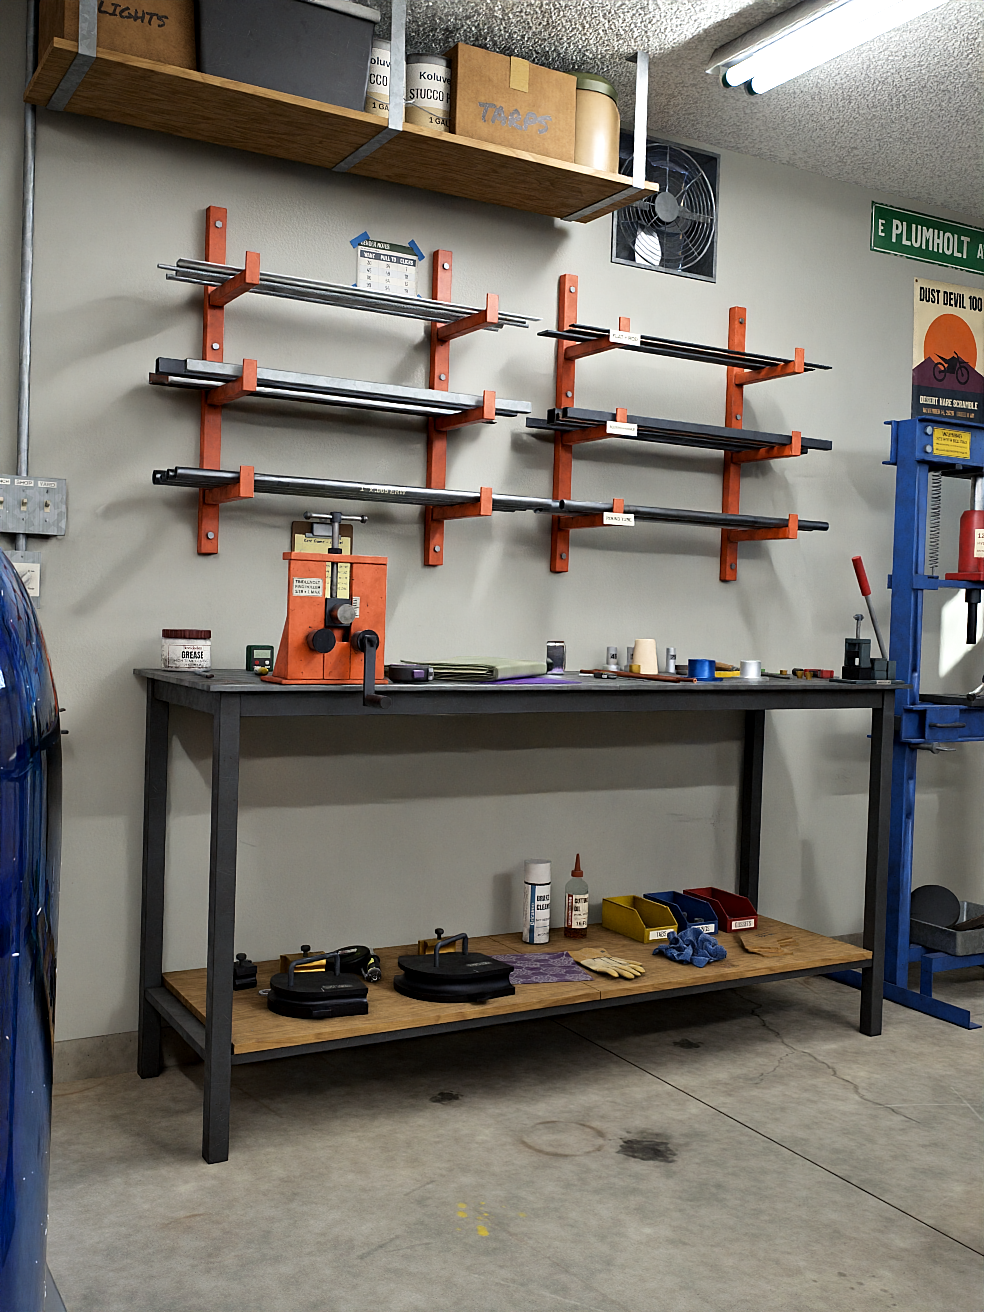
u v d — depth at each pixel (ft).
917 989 12.072
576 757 11.179
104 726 9.136
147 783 9.151
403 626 10.291
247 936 9.733
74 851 9.065
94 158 8.950
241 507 9.579
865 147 11.611
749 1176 7.898
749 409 12.005
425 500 9.660
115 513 9.117
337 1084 9.199
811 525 11.323
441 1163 7.942
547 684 8.824
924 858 13.431
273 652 9.362
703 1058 9.989
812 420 12.406
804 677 11.244
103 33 7.930
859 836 12.942
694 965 9.982
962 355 13.413
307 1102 8.848
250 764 9.692
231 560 9.556
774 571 12.238
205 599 9.469
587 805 11.257
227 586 9.549
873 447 12.829
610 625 11.306
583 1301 6.399
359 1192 7.512
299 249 9.728
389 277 10.103
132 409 9.148
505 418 10.689
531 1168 7.912
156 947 9.190
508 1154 8.105
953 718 11.648
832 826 12.749
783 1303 6.441
